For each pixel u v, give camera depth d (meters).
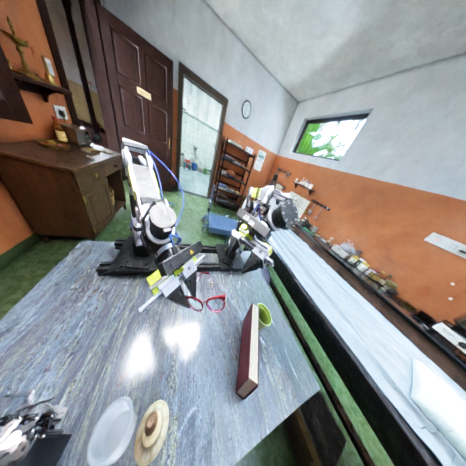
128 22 1.952
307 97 2.916
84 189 1.155
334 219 2.236
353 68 1.927
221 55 2.391
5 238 1.016
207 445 0.344
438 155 1.427
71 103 1.430
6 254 1.030
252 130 3.200
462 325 1.107
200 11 2.090
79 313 0.437
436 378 0.654
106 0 1.827
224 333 0.548
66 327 0.406
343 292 1.021
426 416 0.540
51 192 1.065
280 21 1.794
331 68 2.067
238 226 0.706
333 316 0.763
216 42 2.297
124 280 0.559
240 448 0.360
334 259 1.880
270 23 1.875
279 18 1.768
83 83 3.266
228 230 2.424
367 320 0.870
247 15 1.929
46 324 0.398
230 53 2.415
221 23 2.213
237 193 3.666
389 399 0.535
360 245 1.907
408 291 1.518
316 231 2.500
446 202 1.363
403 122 1.661
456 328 1.129
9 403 0.299
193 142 5.648
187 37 2.173
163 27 2.058
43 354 0.358
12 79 0.782
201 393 0.402
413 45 1.454
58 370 0.348
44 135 1.209
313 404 0.888
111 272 0.549
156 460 0.307
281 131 3.450
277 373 0.519
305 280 0.945
